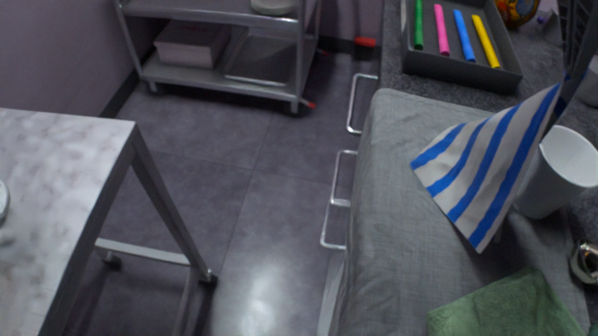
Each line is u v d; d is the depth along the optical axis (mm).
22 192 447
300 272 1214
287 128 1605
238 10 1315
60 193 452
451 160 359
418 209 344
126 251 1006
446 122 421
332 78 1831
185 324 904
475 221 307
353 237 386
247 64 1633
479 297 260
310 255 1254
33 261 390
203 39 1525
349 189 827
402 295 292
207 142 1533
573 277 305
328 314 704
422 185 362
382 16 594
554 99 220
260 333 1082
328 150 1543
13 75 958
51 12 1050
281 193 1401
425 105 436
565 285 300
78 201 447
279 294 1163
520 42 561
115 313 1075
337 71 1869
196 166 1454
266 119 1631
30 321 347
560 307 267
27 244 402
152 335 1047
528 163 246
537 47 558
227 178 1428
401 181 362
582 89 466
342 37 1883
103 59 1408
